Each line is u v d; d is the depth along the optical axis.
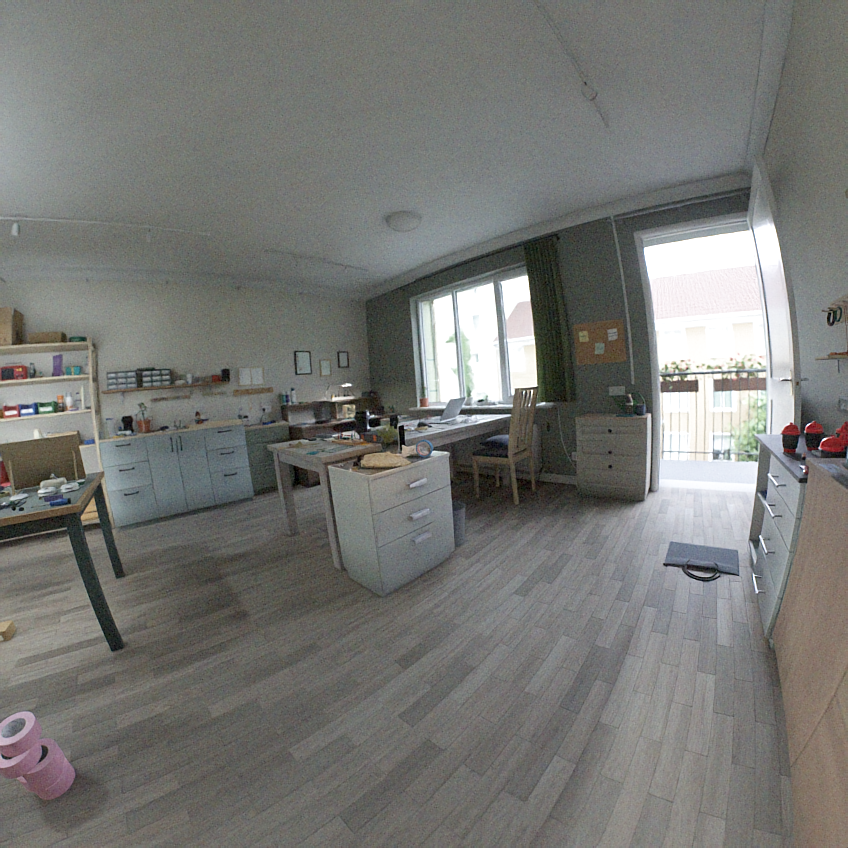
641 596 1.316
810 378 1.351
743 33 0.673
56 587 1.274
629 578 1.486
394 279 4.581
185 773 0.530
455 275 3.945
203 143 1.401
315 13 0.801
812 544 0.577
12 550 1.556
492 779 0.605
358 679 1.026
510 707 0.858
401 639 1.264
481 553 2.023
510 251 3.398
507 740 0.730
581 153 1.870
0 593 1.034
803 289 1.306
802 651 0.477
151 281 2.831
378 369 5.134
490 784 0.590
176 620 1.257
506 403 3.814
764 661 0.716
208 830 0.390
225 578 1.727
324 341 4.666
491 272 3.634
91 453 2.440
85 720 0.574
